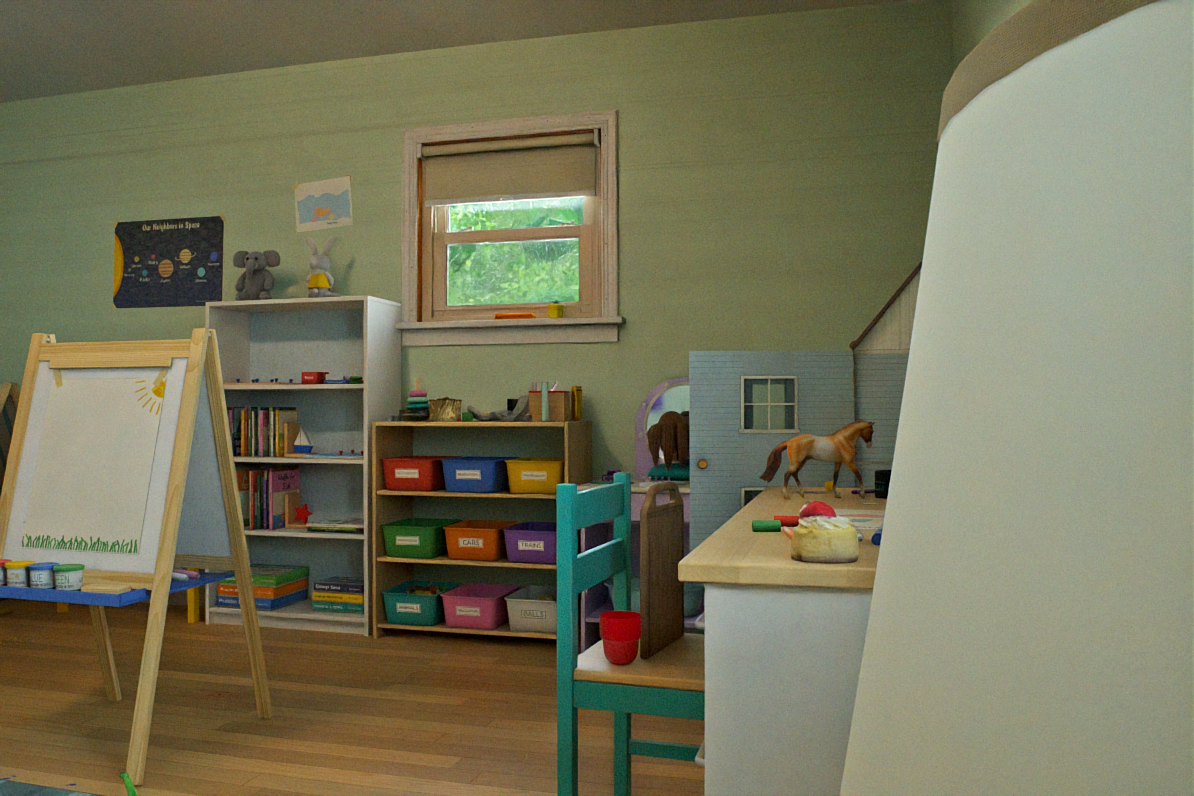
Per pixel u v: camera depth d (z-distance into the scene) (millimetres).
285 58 4279
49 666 3366
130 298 4579
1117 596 93
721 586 1145
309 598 4278
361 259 4265
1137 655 90
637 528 3887
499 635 3905
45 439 2613
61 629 3943
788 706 1123
